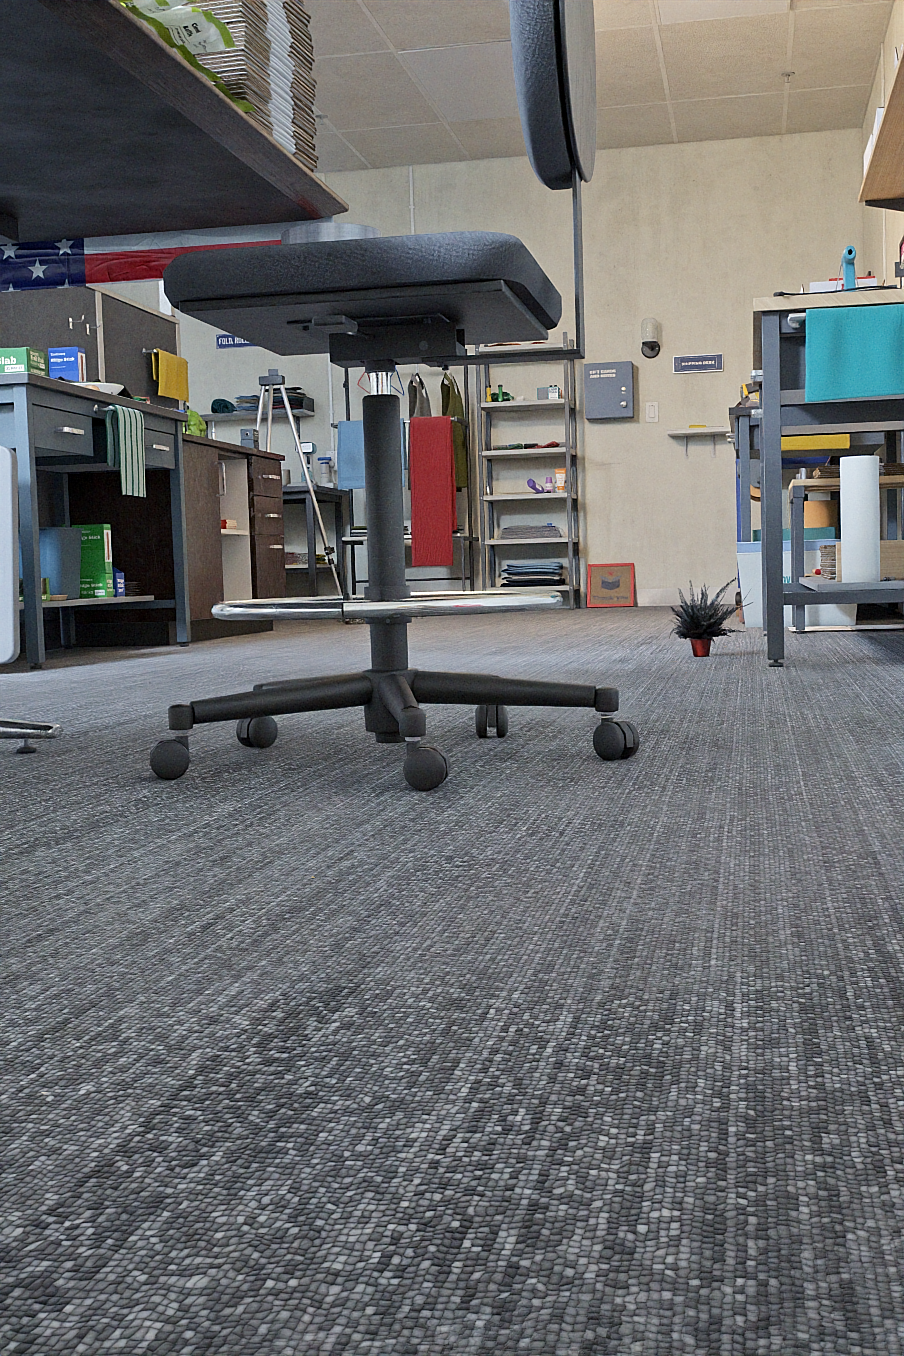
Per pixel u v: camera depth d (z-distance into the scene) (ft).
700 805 5.317
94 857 4.680
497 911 3.772
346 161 30.337
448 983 3.130
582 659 13.801
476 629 21.399
